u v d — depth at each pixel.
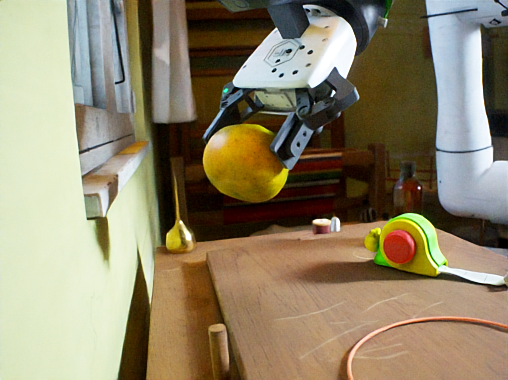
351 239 0.677
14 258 0.179
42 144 0.236
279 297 0.478
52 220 0.245
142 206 0.947
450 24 0.818
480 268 0.515
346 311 0.432
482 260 0.541
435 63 0.885
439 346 0.351
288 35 0.427
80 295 0.293
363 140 2.890
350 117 2.845
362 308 0.436
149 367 0.382
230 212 1.895
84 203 0.340
